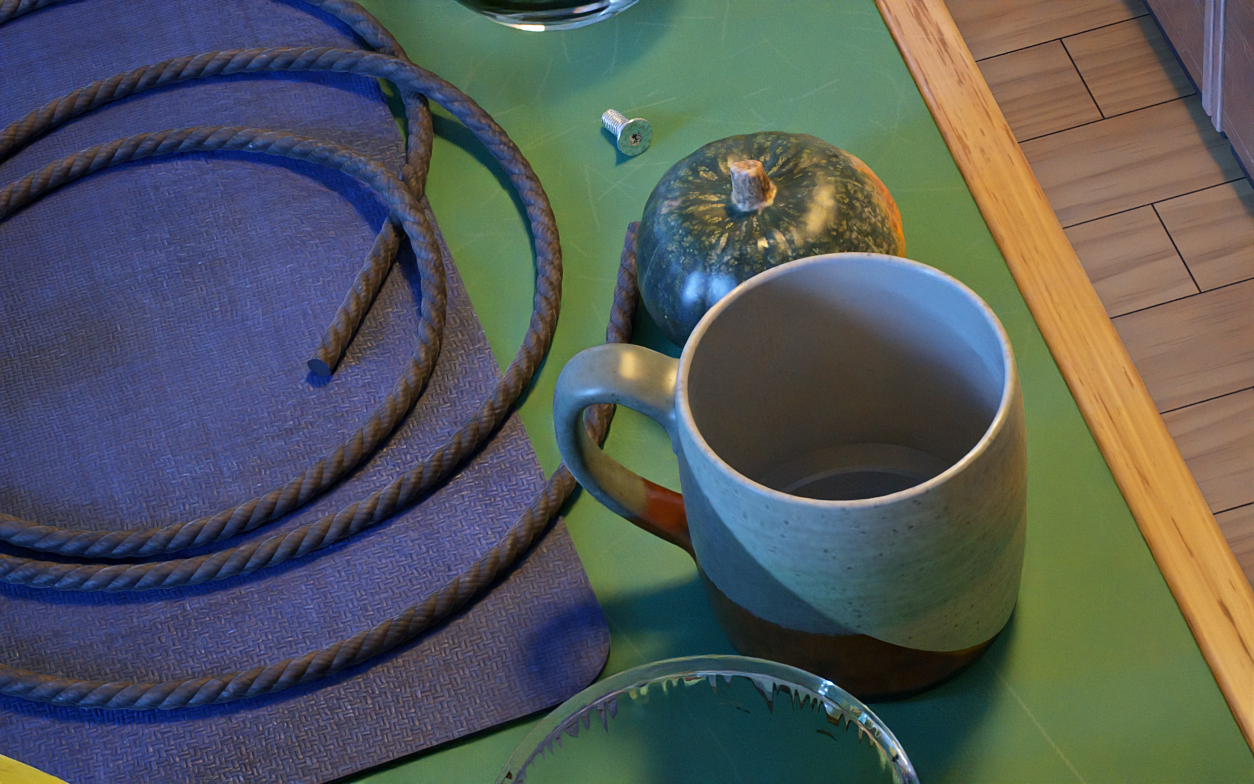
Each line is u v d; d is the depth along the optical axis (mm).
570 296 918
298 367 908
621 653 834
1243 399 1776
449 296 920
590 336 907
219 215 951
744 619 801
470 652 836
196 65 985
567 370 797
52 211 960
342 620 847
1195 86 1923
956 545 771
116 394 909
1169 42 1950
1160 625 821
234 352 914
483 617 843
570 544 856
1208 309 1821
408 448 884
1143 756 796
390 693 830
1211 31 1828
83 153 964
